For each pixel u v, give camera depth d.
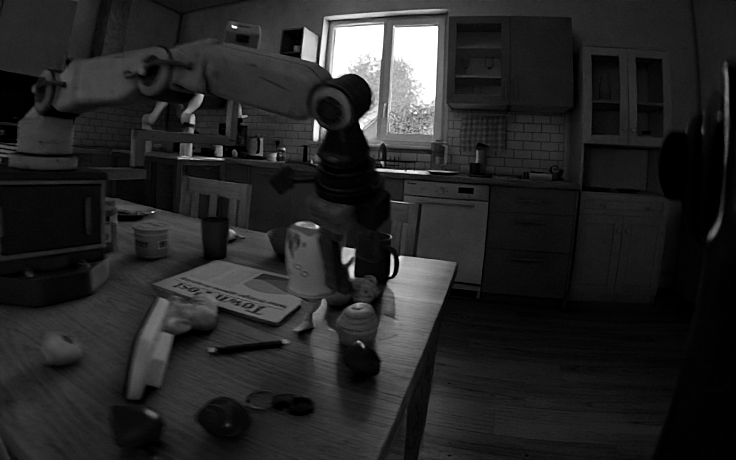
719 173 0.113
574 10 2.714
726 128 0.070
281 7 3.569
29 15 1.909
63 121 0.475
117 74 0.393
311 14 3.451
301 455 0.247
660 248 2.086
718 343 0.061
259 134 3.553
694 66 2.384
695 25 2.368
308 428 0.284
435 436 1.033
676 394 0.067
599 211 2.241
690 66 2.396
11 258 0.378
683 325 1.714
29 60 1.962
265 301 0.563
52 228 0.440
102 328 0.385
